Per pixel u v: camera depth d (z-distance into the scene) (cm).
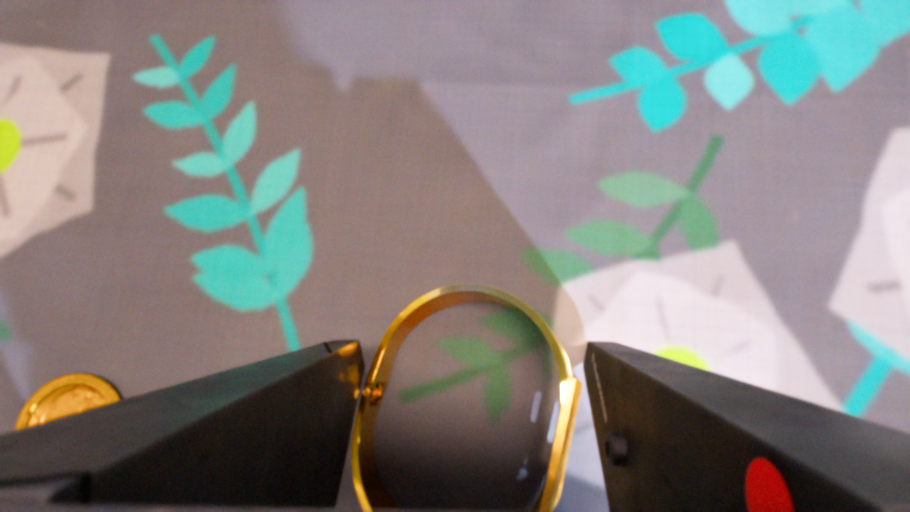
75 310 15.4
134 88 16.9
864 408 13.1
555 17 16.2
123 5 17.6
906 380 13.2
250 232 15.5
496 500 13.3
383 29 16.6
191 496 5.5
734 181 14.6
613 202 14.8
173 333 15.0
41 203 16.2
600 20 16.1
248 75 16.6
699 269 14.2
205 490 5.8
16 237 16.0
